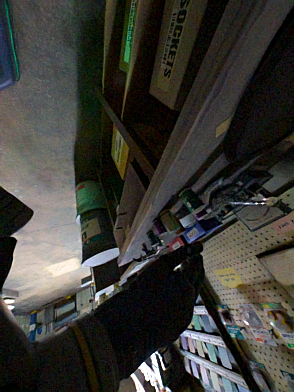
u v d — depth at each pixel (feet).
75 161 3.313
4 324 0.177
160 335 0.351
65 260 7.925
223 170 0.995
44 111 2.328
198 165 0.771
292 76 0.539
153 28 1.059
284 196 1.508
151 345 0.337
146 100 1.459
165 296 0.378
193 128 0.528
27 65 1.871
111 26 1.594
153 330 0.337
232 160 0.902
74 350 0.253
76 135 2.859
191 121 0.523
